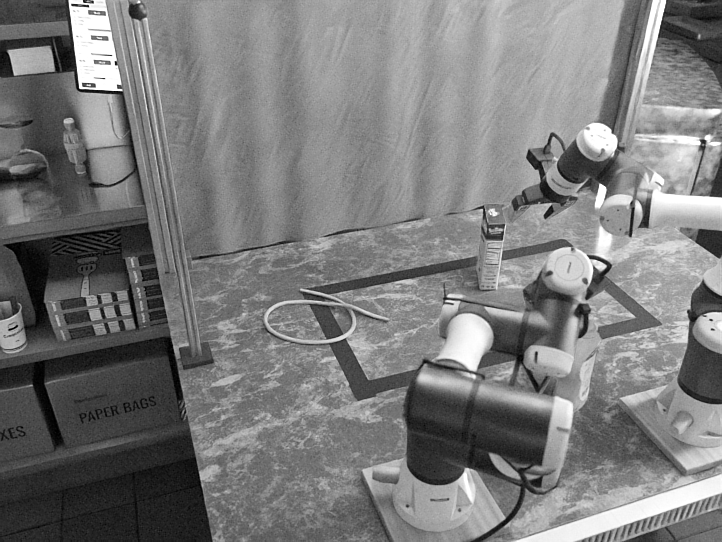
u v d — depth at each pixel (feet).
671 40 8.334
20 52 5.701
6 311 5.824
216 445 3.997
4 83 5.764
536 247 5.764
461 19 5.313
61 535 6.455
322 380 4.443
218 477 3.809
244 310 5.051
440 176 5.986
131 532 6.464
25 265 5.988
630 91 6.037
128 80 4.589
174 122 5.009
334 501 3.679
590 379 4.455
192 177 5.274
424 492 3.397
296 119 5.278
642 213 3.587
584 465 3.881
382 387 4.390
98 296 5.797
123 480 6.955
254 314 5.012
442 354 2.813
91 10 5.356
